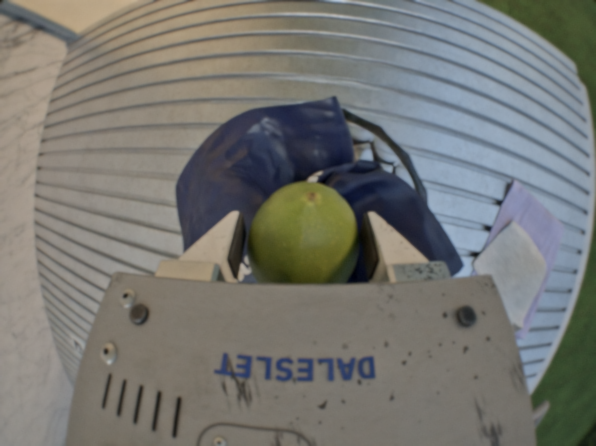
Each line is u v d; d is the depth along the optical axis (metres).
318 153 0.210
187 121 0.304
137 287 0.061
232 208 0.184
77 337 0.408
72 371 0.450
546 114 0.222
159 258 0.332
